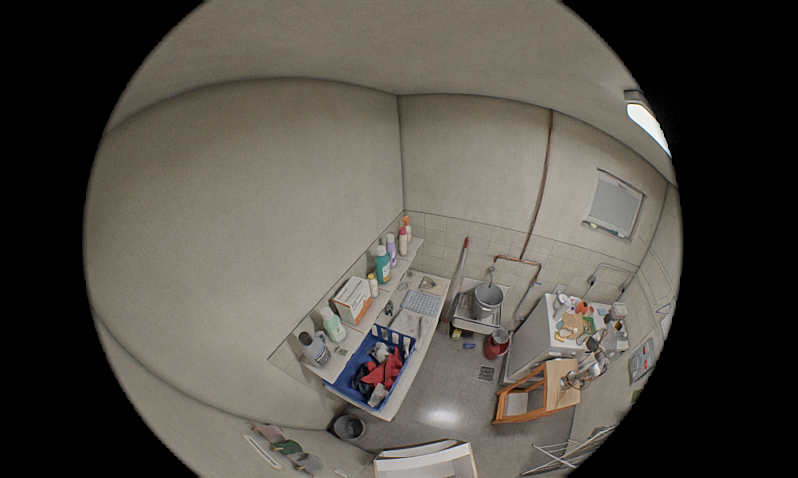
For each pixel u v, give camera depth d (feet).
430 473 2.032
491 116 3.072
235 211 1.470
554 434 1.718
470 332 6.679
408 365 3.716
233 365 1.470
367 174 3.473
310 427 2.983
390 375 3.155
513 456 1.844
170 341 0.765
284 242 2.136
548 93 1.376
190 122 0.748
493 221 4.411
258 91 1.216
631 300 1.812
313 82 1.759
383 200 4.289
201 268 1.193
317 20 0.507
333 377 2.368
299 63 1.129
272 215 1.901
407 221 4.892
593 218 2.774
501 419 2.989
